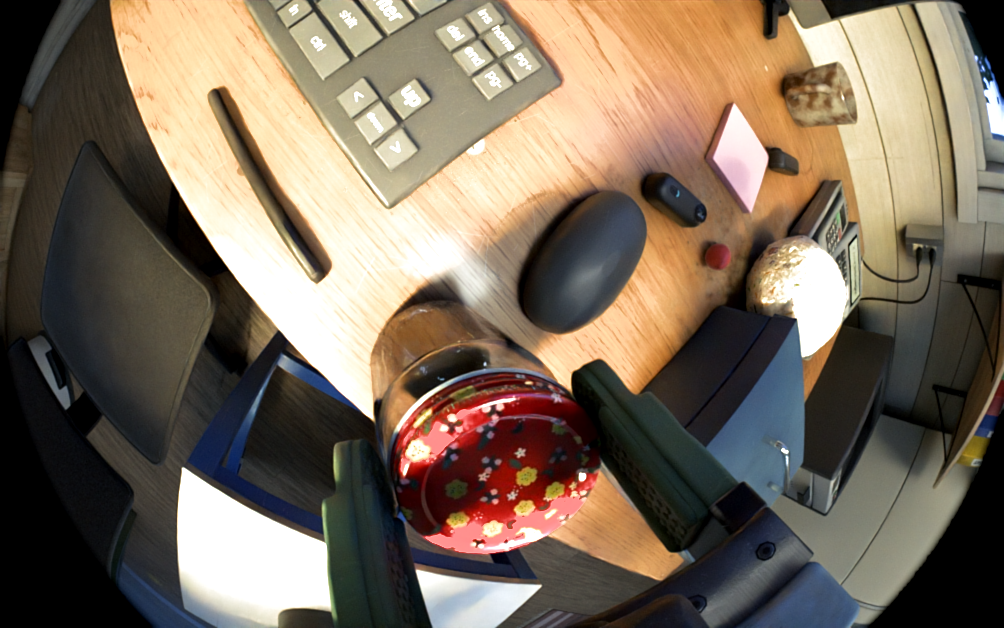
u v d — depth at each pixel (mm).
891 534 273
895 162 378
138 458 612
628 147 263
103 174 304
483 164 226
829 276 233
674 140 279
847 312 382
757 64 327
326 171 194
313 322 197
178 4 132
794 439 264
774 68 343
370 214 206
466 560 384
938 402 365
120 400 316
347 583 56
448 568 349
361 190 203
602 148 255
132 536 488
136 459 607
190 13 140
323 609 270
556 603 1283
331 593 52
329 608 273
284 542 258
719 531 58
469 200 225
